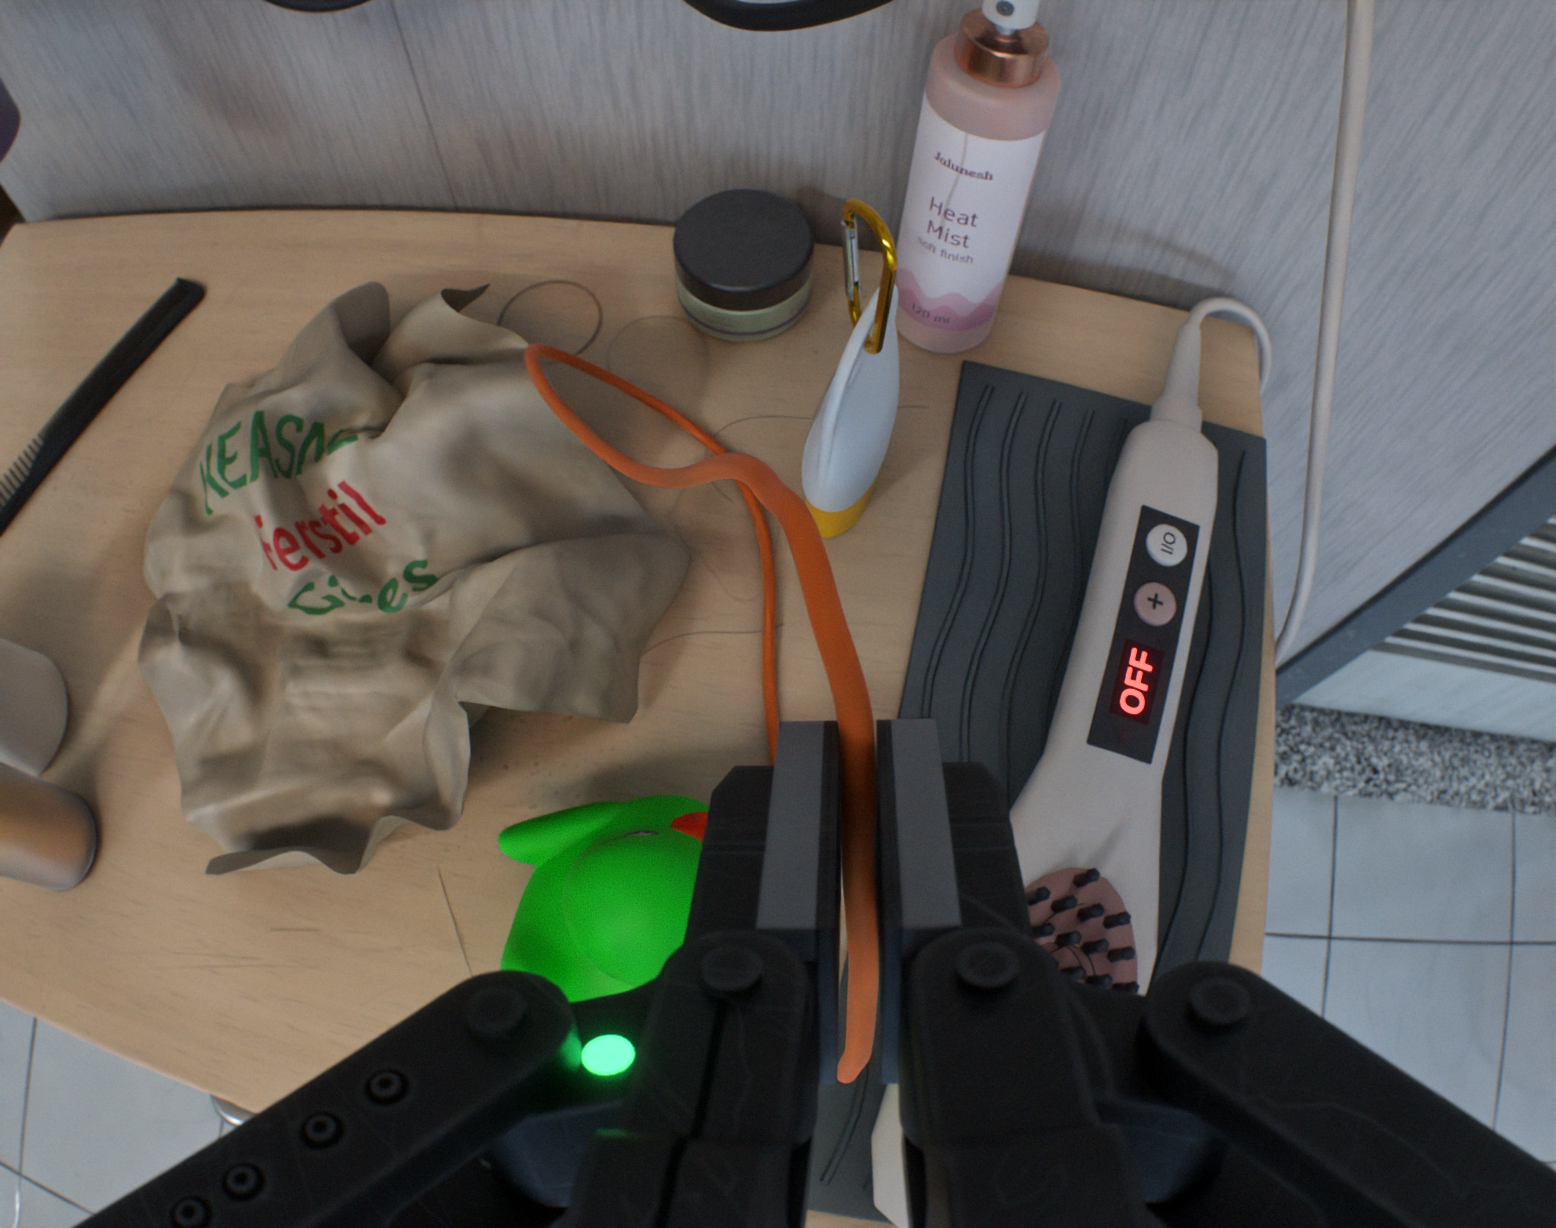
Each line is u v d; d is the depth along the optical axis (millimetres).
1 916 301
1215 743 330
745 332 376
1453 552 549
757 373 380
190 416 375
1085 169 360
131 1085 947
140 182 422
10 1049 946
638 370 380
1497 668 934
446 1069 72
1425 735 1109
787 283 357
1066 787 289
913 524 359
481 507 316
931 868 93
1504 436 441
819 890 91
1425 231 336
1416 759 1098
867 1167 282
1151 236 386
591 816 292
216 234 410
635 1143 61
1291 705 1123
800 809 102
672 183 407
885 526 359
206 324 391
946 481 362
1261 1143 62
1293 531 583
